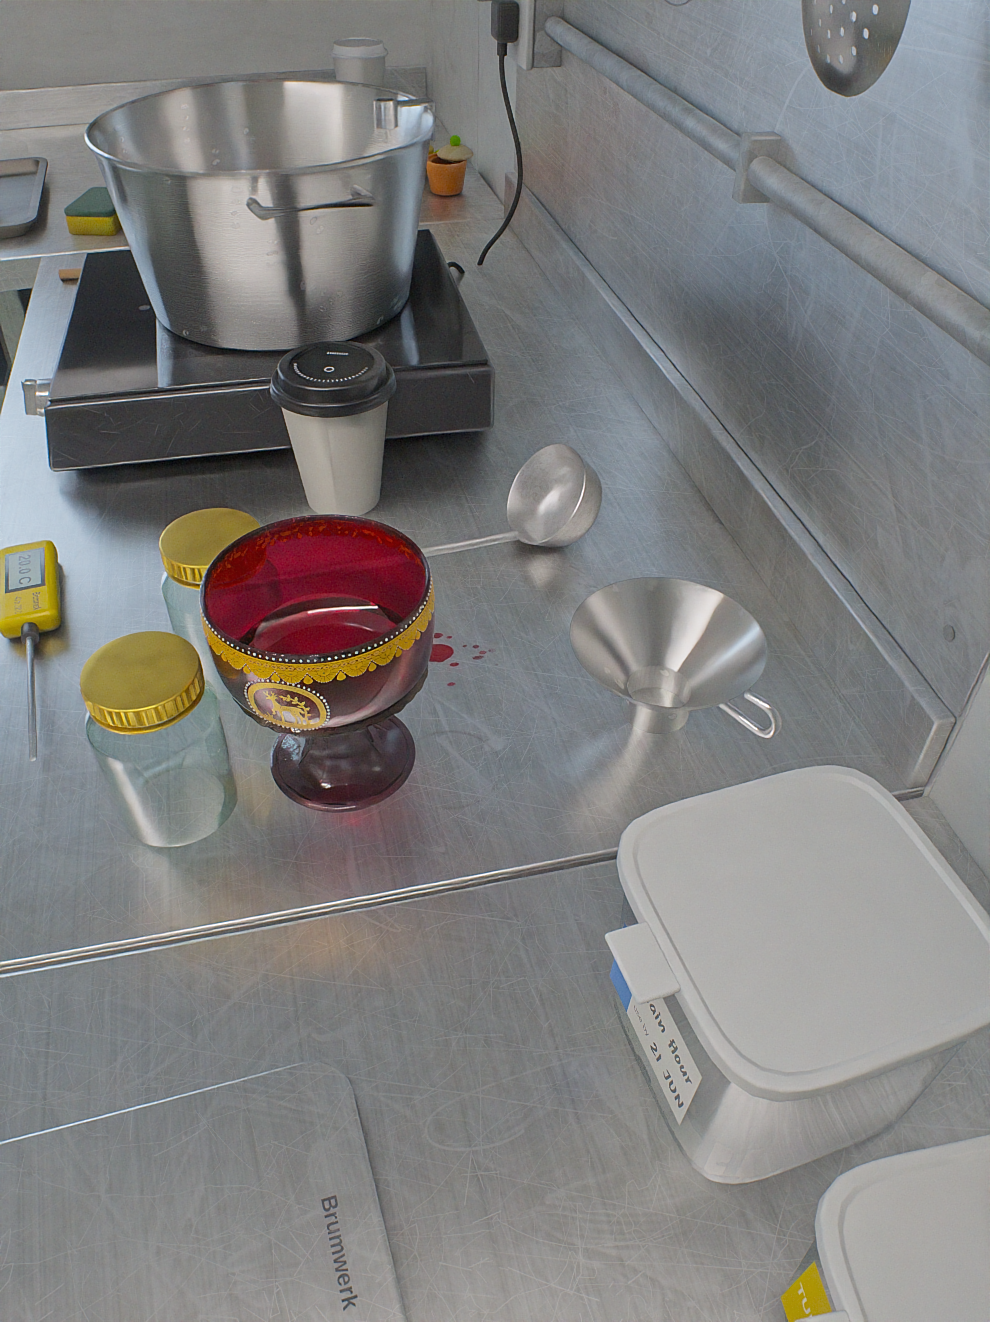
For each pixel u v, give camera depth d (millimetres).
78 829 572
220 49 1636
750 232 710
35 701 634
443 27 1553
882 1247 332
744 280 731
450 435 901
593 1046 482
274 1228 402
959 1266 327
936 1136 451
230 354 850
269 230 763
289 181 737
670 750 626
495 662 682
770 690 667
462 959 516
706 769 615
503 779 606
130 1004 493
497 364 1005
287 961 513
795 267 659
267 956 515
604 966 515
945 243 512
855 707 648
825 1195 343
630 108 882
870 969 389
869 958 392
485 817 585
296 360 749
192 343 865
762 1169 430
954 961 392
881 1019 373
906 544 588
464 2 1403
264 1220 404
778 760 621
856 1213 340
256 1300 382
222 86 926
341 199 766
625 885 419
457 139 1353
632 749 626
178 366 833
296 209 716
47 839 566
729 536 795
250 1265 392
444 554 770
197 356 847
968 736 563
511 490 787
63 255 1209
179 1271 389
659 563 767
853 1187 345
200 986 502
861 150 568
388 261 845
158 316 883
